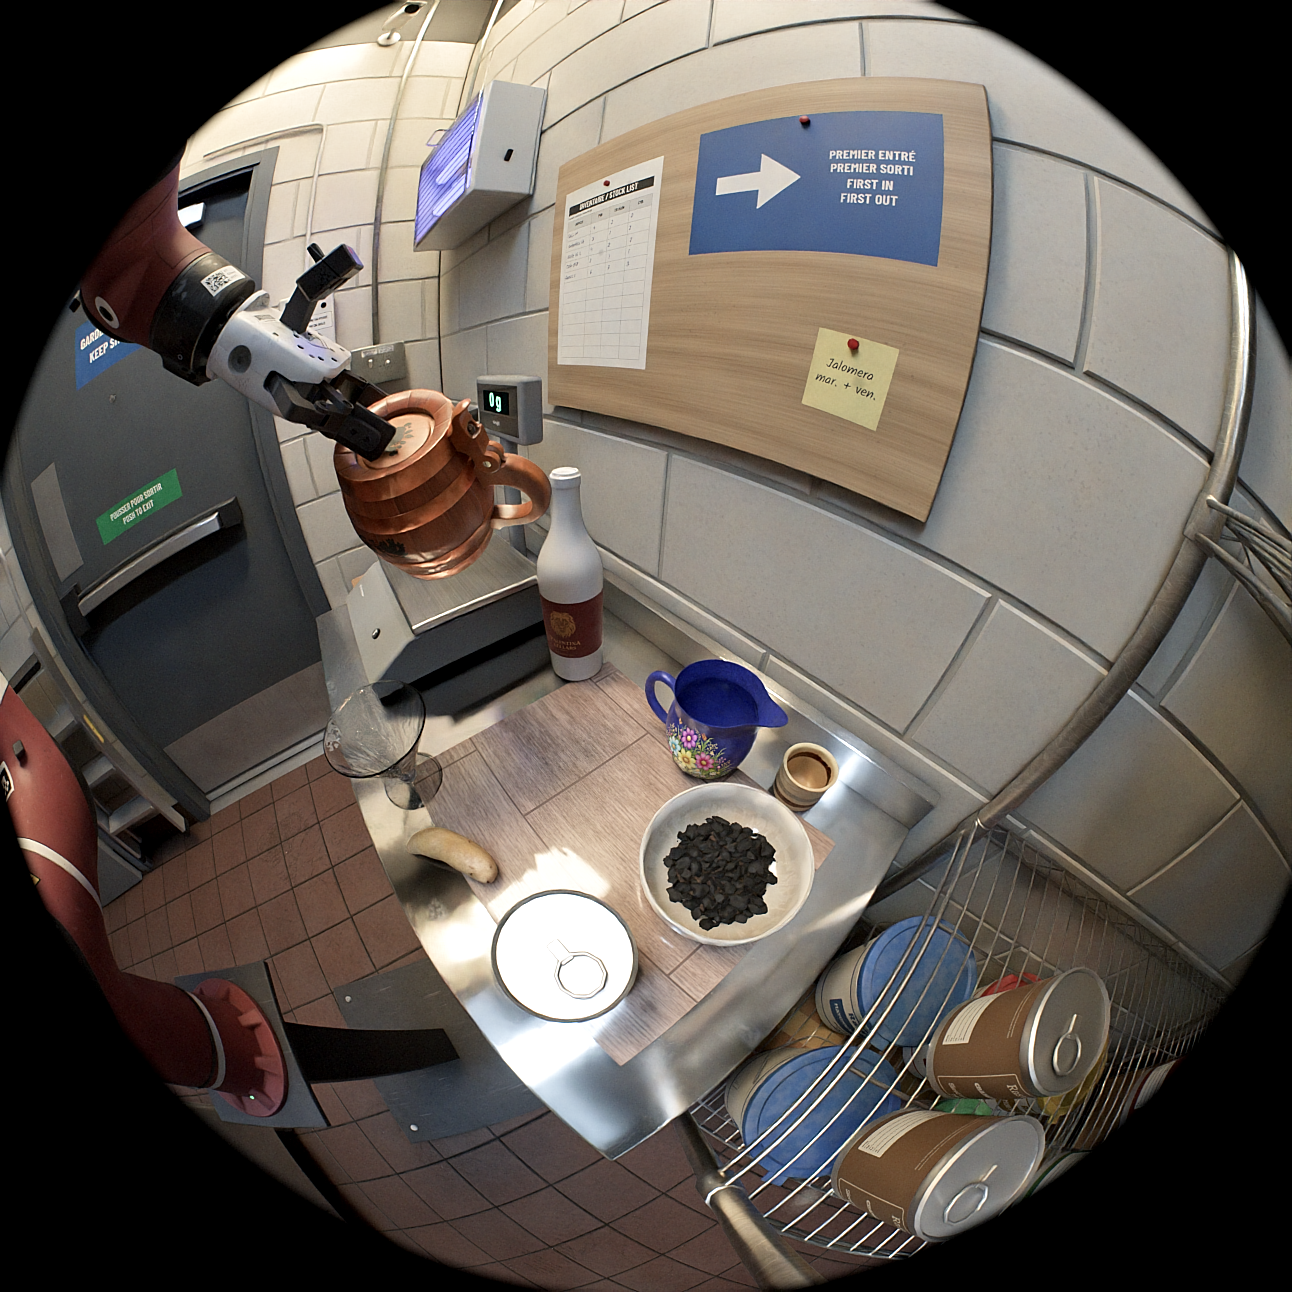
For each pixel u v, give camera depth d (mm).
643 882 294
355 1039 292
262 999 163
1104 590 190
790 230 234
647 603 611
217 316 93
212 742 837
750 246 267
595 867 353
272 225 303
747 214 247
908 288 202
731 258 287
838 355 274
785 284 270
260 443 651
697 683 450
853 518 351
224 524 668
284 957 570
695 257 310
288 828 928
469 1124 366
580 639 506
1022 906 302
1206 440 73
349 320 662
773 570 444
